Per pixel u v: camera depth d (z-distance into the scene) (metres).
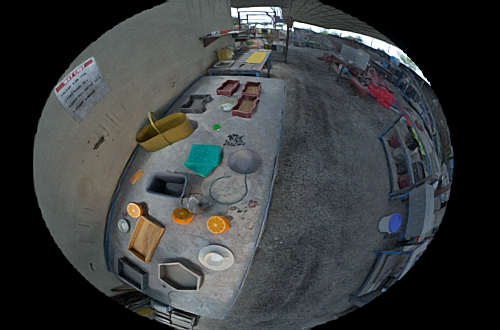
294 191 1.480
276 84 1.174
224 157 0.804
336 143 1.758
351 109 2.146
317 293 0.784
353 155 1.657
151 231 0.596
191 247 0.572
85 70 0.188
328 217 1.308
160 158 0.822
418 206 0.618
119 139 0.707
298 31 5.326
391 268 0.484
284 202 1.429
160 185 0.686
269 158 0.790
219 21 0.926
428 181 1.114
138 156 0.840
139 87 0.694
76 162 0.394
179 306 0.321
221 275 0.493
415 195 0.744
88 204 0.476
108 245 0.515
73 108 0.270
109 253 0.480
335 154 1.675
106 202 0.639
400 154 1.305
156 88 0.860
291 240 1.225
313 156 1.673
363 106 2.235
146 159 0.824
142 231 0.592
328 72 3.068
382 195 1.336
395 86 3.620
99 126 0.515
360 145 1.734
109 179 0.672
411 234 0.512
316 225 1.280
